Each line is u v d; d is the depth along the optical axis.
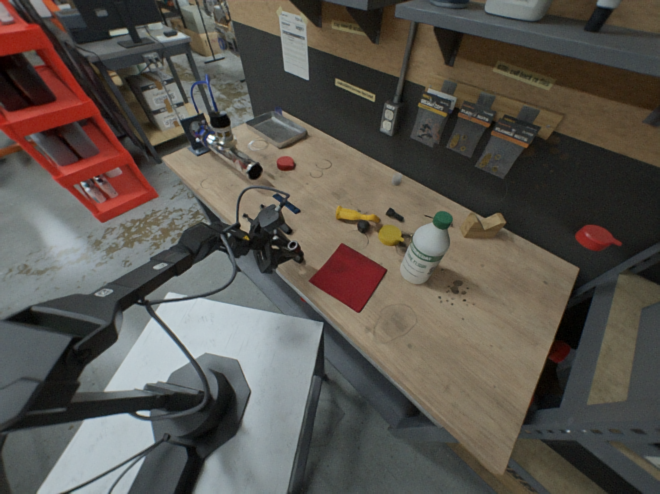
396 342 0.609
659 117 0.487
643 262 0.642
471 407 0.531
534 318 0.656
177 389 0.454
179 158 1.043
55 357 0.228
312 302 0.701
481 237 0.819
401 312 0.656
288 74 1.162
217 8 3.431
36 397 0.212
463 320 0.647
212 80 3.740
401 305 0.668
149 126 2.515
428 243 0.579
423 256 0.604
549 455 0.747
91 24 1.707
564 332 0.935
